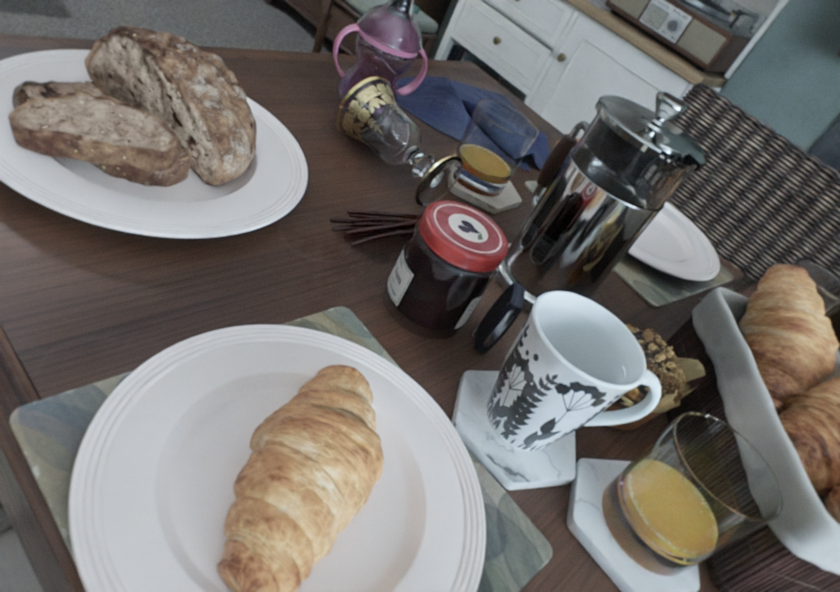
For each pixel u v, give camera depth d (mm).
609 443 496
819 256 935
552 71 2074
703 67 1792
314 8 2817
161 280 431
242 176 550
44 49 584
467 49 2398
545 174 640
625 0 1891
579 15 1966
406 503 365
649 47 1827
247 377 377
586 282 567
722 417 485
